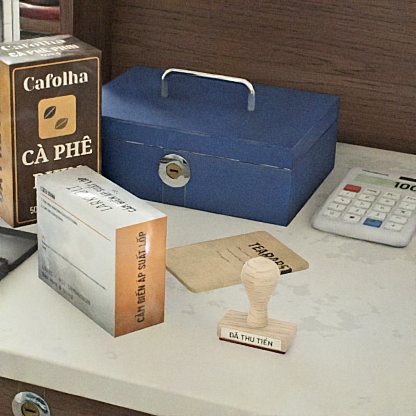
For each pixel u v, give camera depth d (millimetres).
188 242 1170
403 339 1010
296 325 993
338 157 1398
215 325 1020
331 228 1198
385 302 1070
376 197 1250
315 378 947
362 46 1393
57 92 1154
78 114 1177
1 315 1022
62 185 1032
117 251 963
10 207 1177
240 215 1225
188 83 1353
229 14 1439
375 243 1184
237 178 1211
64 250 1034
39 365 963
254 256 1137
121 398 945
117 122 1238
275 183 1198
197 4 1449
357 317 1042
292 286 1092
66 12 1395
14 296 1054
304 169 1235
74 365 952
